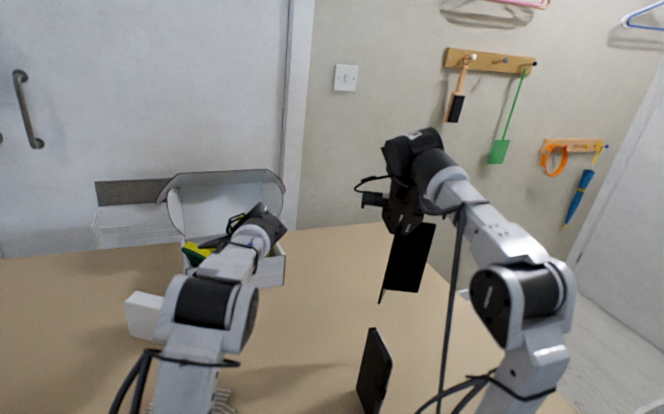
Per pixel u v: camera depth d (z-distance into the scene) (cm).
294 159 137.5
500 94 161.7
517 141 179.0
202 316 40.3
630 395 176.0
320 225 157.9
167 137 119.2
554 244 234.2
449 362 87.5
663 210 198.4
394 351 88.7
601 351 199.7
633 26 163.2
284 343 87.1
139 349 80.8
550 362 36.9
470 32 142.1
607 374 185.8
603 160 212.8
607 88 185.9
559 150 191.4
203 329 39.2
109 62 104.1
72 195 116.4
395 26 130.0
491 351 92.0
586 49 168.4
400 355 87.8
